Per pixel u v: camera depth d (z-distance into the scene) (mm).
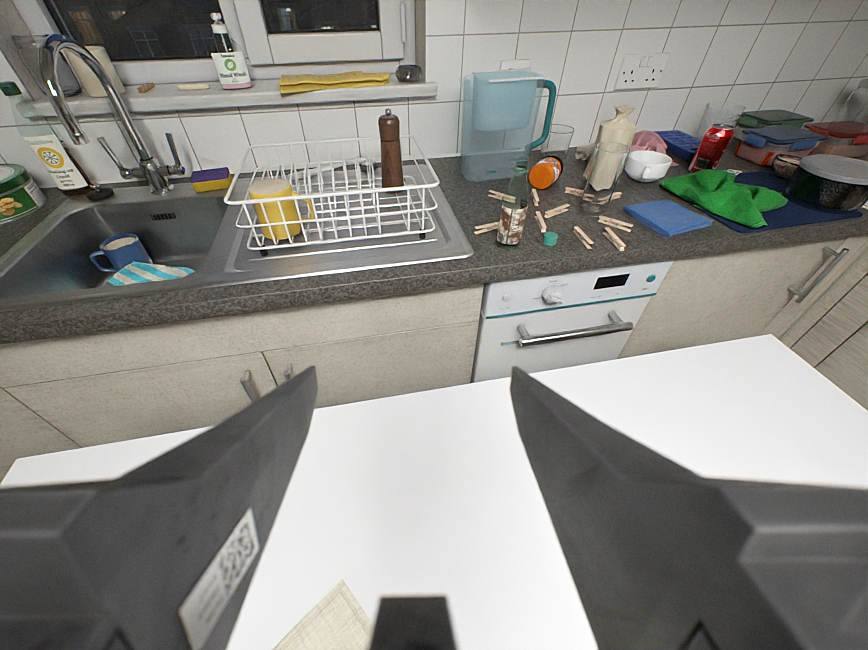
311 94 938
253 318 733
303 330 780
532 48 987
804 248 912
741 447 548
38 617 50
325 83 955
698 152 990
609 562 75
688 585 56
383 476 520
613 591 74
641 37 1020
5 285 701
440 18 906
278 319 747
